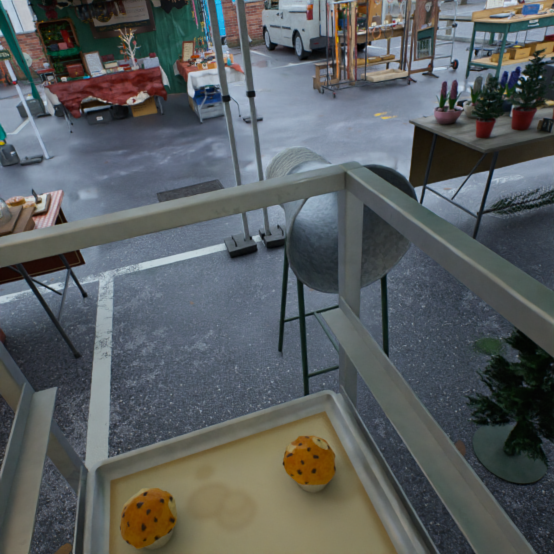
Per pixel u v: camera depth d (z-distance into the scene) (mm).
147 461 655
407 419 451
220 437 675
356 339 558
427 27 6760
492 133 2462
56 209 2247
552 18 5982
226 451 657
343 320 592
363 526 546
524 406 1357
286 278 1877
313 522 557
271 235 3113
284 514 569
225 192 465
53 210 2230
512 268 296
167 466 647
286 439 663
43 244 428
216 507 587
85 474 649
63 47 6319
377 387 490
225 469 633
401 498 567
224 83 2456
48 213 2203
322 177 476
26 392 525
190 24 7810
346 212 512
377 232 1559
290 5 10035
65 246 435
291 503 580
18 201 2271
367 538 534
